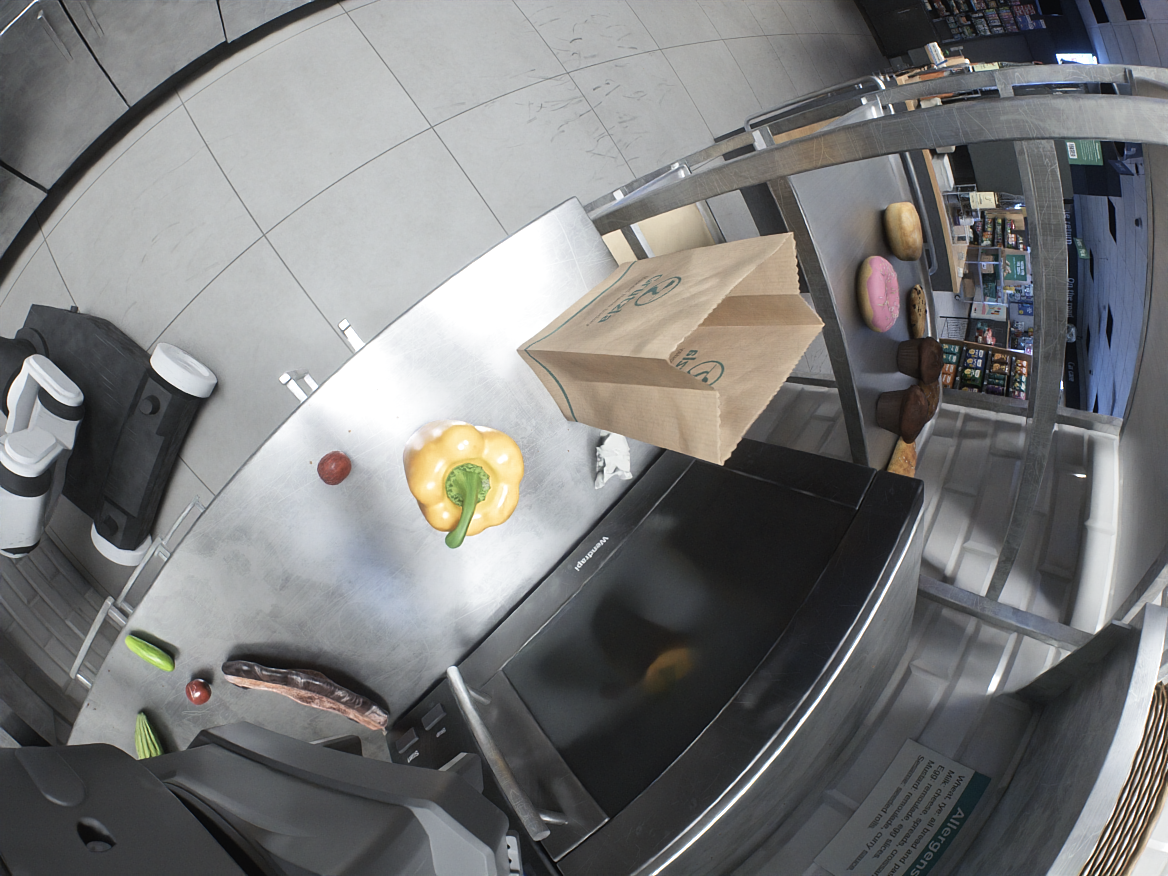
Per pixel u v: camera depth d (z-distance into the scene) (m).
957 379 3.279
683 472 0.425
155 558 0.760
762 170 0.267
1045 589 0.342
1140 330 1.649
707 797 0.180
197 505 0.569
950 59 1.305
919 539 0.276
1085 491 0.367
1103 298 3.036
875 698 0.381
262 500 0.271
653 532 0.395
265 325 0.894
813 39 2.005
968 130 0.130
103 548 0.542
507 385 0.373
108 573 0.652
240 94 0.659
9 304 0.330
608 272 0.408
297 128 0.799
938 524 0.552
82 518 0.595
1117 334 2.465
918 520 0.263
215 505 0.248
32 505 0.231
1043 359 0.190
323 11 0.689
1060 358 0.175
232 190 0.747
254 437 0.923
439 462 0.259
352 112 0.871
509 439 0.285
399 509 0.338
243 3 0.418
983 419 0.612
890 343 0.473
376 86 0.882
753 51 1.668
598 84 1.258
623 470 0.418
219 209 0.741
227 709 0.253
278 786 0.064
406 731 0.329
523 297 0.366
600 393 0.335
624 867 0.160
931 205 1.085
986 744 0.268
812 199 0.326
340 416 0.300
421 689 0.370
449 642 0.381
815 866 0.284
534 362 0.369
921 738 0.341
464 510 0.249
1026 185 0.294
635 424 0.309
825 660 0.210
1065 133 0.079
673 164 0.758
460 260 1.159
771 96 1.787
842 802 0.340
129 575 0.702
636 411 0.303
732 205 1.717
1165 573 0.110
